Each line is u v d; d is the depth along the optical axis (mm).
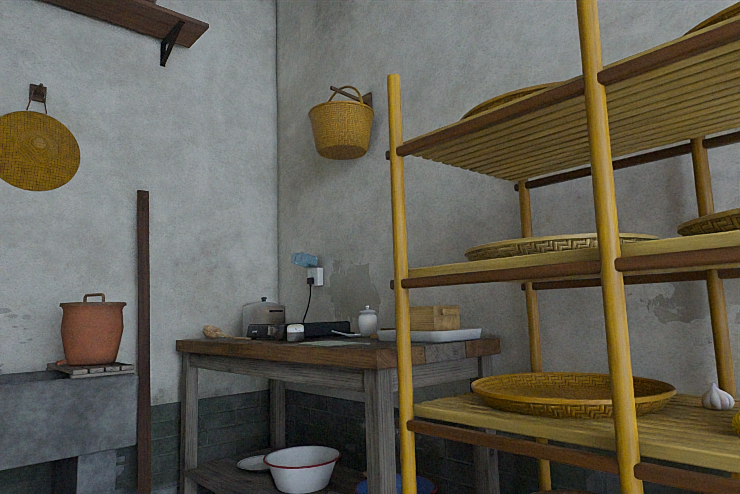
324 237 2509
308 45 2729
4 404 1546
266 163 2847
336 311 2398
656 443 799
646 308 1380
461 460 1810
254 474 2121
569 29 1602
